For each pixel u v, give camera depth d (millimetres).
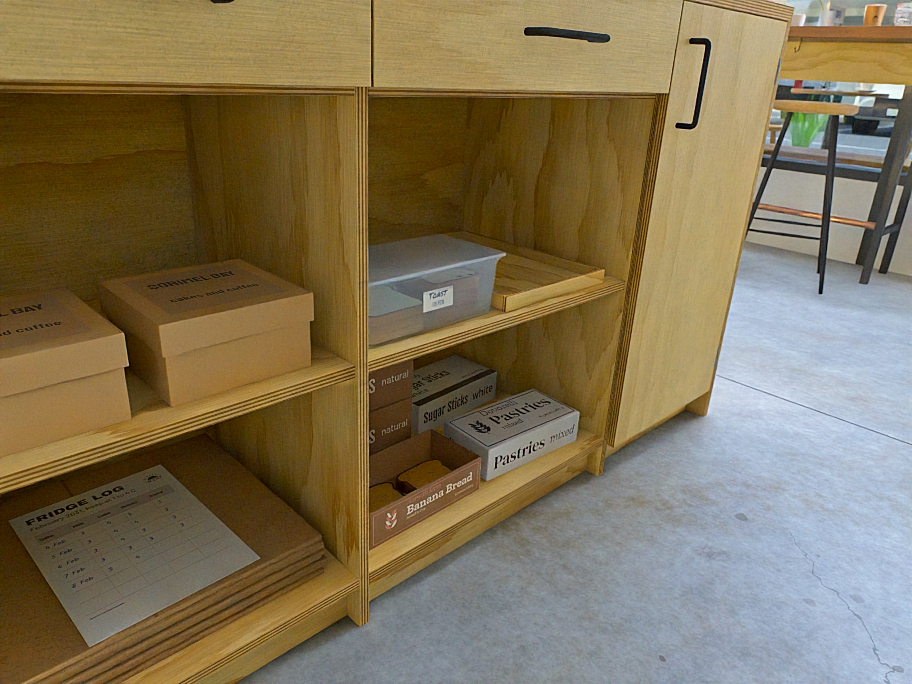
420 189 1373
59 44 490
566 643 965
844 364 1985
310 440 950
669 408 1469
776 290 2658
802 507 1304
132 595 804
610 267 1230
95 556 862
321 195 786
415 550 1011
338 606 974
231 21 570
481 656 936
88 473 1032
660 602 1049
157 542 893
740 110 1274
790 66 3048
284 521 948
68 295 728
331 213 780
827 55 2933
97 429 653
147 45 531
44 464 596
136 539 896
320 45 634
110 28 510
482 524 1177
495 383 1457
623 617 1017
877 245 2729
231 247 988
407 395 1234
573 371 1351
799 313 2405
